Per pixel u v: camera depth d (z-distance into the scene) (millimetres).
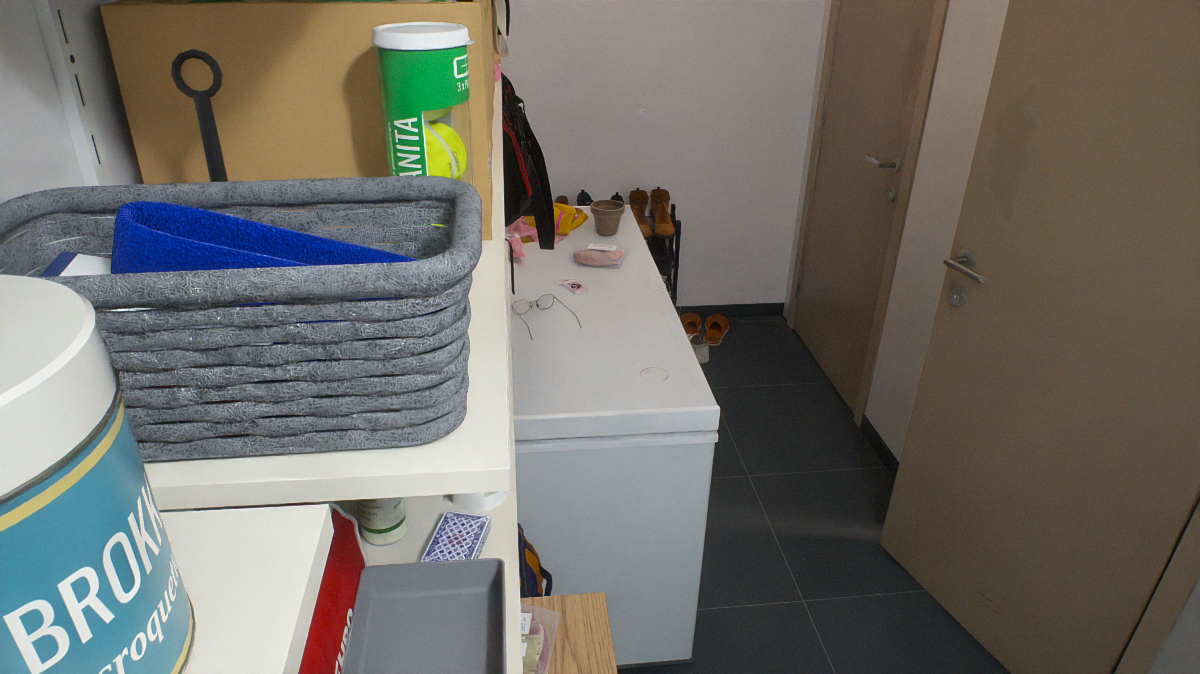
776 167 3721
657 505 1856
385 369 461
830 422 3242
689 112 3552
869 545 2613
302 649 338
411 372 464
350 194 553
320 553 377
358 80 718
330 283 417
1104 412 1768
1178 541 1656
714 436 1775
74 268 510
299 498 474
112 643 266
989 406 2078
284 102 720
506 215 1779
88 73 680
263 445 479
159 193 537
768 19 3395
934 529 2352
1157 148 1557
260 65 703
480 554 909
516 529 947
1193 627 1616
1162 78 1523
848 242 3268
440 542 903
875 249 3026
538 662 1196
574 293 2239
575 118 3509
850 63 3169
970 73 2345
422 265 426
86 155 657
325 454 488
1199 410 1567
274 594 344
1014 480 2041
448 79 645
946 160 2500
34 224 526
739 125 3605
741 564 2532
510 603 846
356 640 767
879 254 2995
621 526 1875
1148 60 1542
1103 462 1790
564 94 3454
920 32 2620
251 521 385
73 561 246
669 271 3564
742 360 3679
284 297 419
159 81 699
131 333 428
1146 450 1688
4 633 232
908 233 2765
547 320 2103
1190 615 1624
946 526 2303
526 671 1180
